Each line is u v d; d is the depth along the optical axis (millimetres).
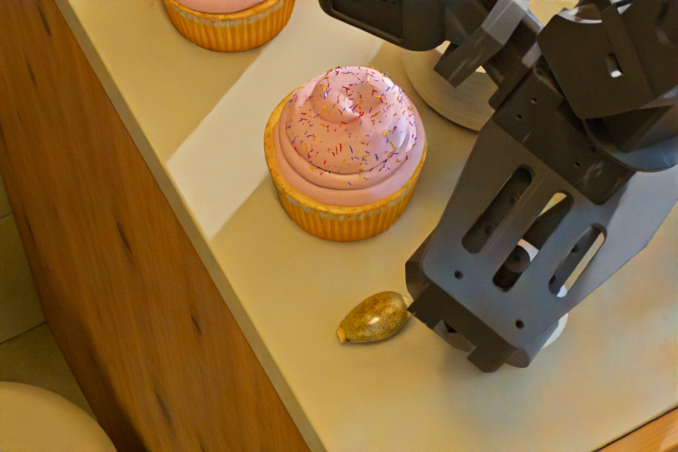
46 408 1422
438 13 629
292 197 762
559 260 643
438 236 632
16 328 1748
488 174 647
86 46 852
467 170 646
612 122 623
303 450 795
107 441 1425
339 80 758
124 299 1131
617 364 762
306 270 782
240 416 913
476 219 665
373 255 785
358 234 781
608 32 585
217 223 792
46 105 1071
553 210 748
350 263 783
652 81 576
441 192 798
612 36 584
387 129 750
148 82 823
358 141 748
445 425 751
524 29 634
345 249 786
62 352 1741
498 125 656
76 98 951
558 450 746
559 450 746
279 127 768
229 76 824
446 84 788
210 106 817
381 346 767
